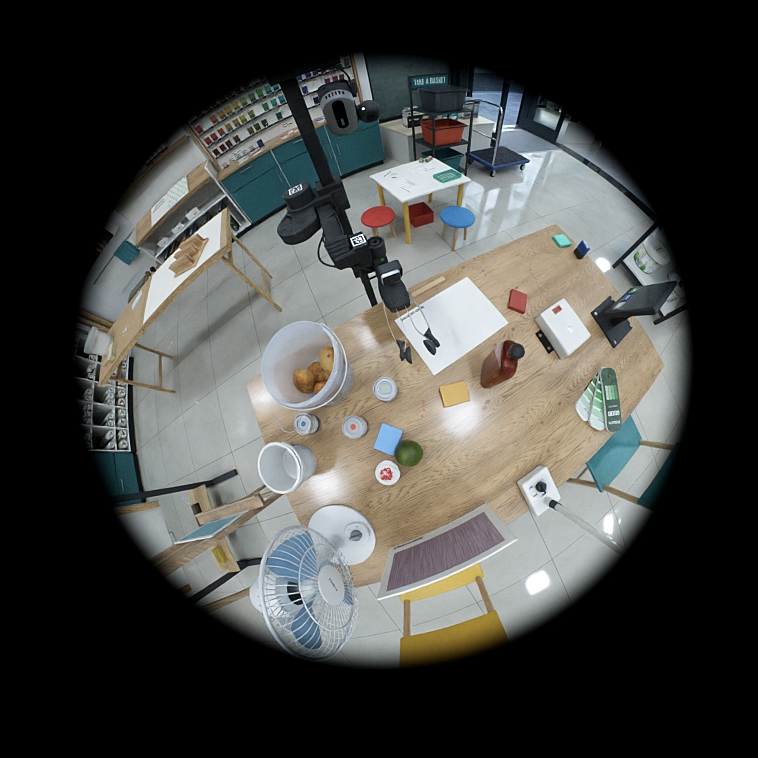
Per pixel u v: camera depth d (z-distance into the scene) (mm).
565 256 651
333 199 513
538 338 587
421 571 319
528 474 479
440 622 837
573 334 523
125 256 1457
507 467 505
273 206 2045
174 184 1338
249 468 1357
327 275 1715
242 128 1277
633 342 512
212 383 1621
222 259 1005
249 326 1711
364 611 935
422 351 630
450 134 1383
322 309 1623
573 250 653
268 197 1911
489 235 1607
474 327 626
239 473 1356
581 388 520
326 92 198
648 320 1144
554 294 617
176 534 1248
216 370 1651
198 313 1927
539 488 424
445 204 1787
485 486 501
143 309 973
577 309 588
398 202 1878
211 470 1394
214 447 1448
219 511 650
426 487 527
